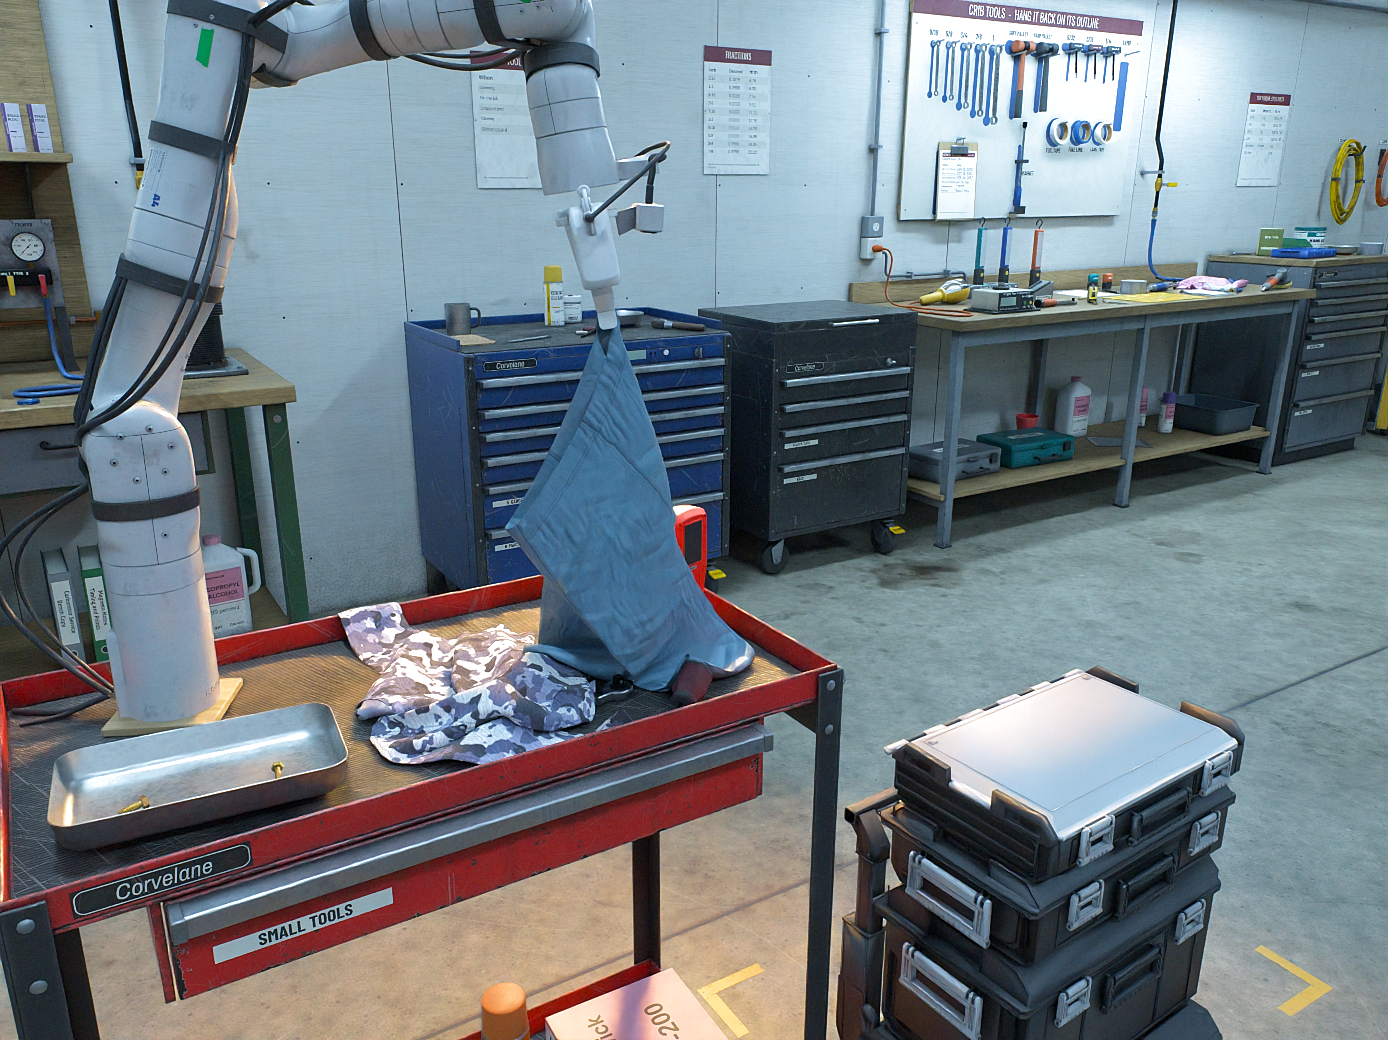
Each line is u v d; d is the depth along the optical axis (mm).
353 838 946
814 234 4358
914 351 4052
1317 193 6113
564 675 1193
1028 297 4289
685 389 3490
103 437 1024
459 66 1163
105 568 1082
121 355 1076
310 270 3375
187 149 1017
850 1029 1545
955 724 1419
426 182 3494
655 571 1161
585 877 2285
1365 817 2518
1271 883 2279
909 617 3654
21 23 2830
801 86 4147
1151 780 1286
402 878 982
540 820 1014
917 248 4664
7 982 818
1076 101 4904
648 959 1772
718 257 4147
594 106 1008
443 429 3339
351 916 964
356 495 3637
